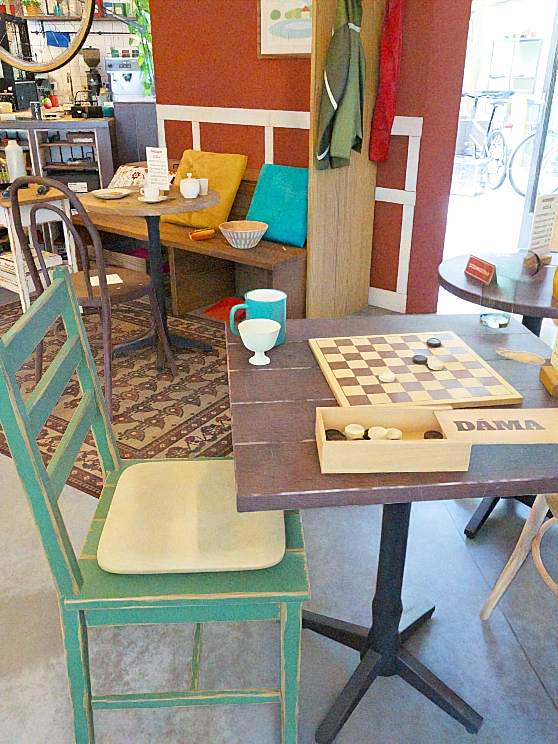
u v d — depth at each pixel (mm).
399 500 850
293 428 976
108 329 2398
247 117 3856
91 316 3540
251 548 1102
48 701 1383
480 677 1443
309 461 893
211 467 1326
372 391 1063
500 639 1540
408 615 1519
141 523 1162
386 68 3043
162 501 1220
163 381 2801
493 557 1800
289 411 1024
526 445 934
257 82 3733
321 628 1514
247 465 883
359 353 1206
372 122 3212
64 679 1433
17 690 1407
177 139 4292
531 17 9772
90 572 1089
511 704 1381
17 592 1672
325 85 2776
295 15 3425
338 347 1232
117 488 1274
